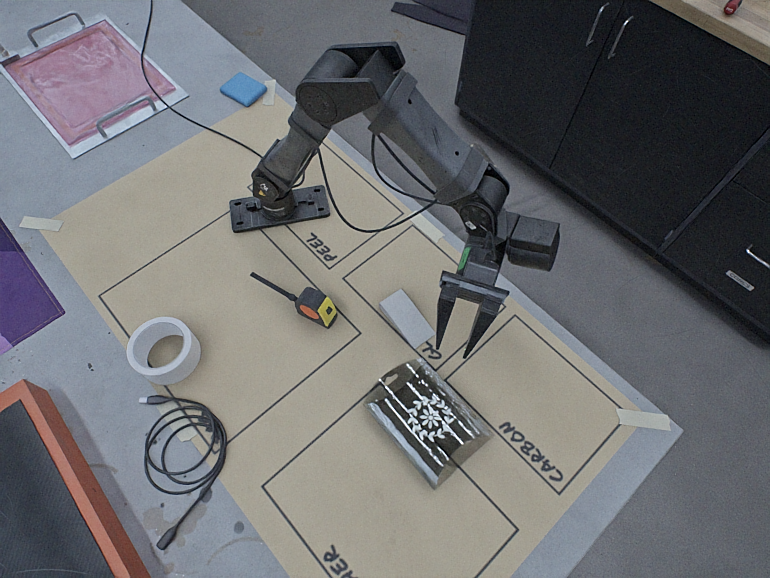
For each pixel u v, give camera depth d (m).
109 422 0.783
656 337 1.835
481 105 2.126
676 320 1.867
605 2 1.469
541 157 2.047
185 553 0.700
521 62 1.830
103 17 1.236
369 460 0.759
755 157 1.417
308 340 0.849
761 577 1.482
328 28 2.631
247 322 0.863
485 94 2.068
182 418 0.782
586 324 1.857
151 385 0.811
